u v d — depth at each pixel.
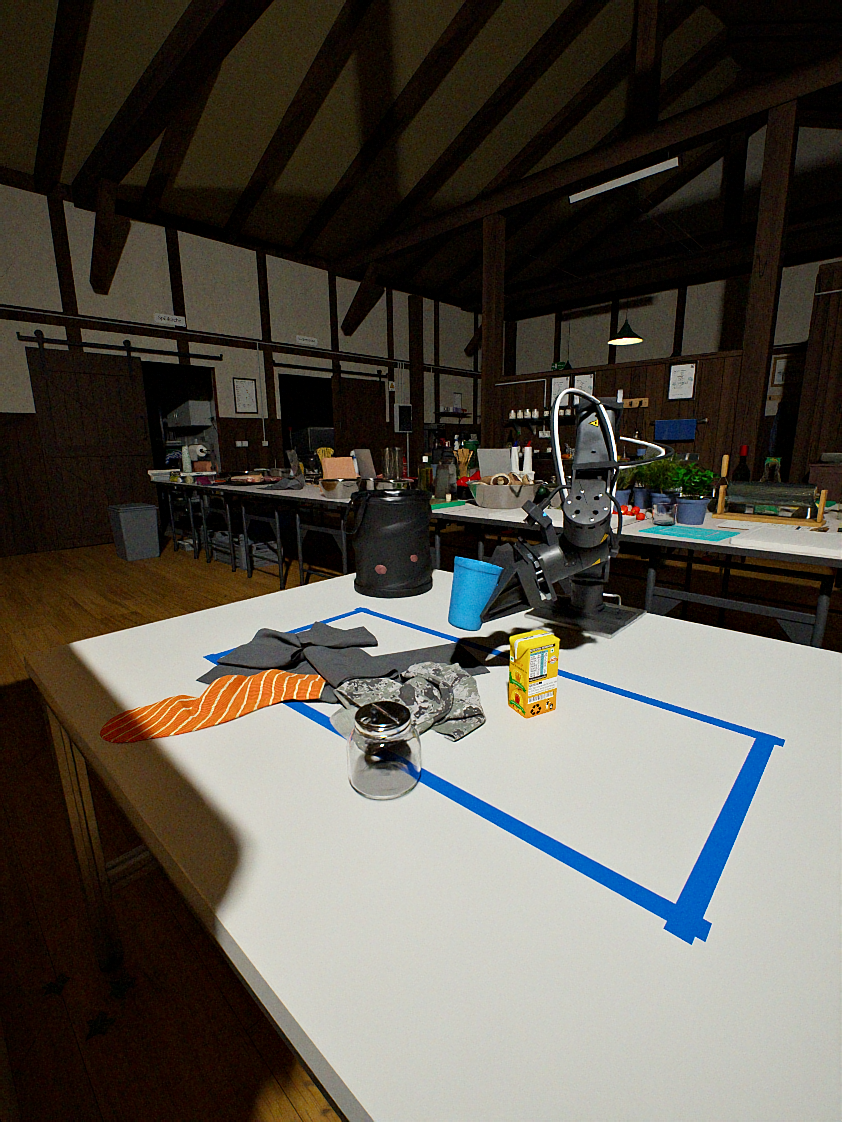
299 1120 0.797
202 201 5.693
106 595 3.727
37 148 4.578
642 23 4.152
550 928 0.375
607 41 5.234
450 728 0.634
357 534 1.210
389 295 8.143
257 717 0.677
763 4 4.967
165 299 5.823
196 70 3.250
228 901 0.401
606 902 0.396
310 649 0.831
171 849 0.454
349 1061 0.294
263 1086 0.842
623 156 4.424
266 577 4.183
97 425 5.495
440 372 9.245
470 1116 0.268
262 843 0.461
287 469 5.062
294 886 0.415
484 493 2.500
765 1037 0.301
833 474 4.517
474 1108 0.271
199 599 3.602
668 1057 0.292
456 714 0.650
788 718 0.654
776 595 3.510
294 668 0.820
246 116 4.905
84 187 4.770
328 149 5.534
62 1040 0.908
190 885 0.424
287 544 5.204
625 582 3.891
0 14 3.597
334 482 3.033
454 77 5.147
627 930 0.372
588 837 0.463
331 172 5.838
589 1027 0.309
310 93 4.753
